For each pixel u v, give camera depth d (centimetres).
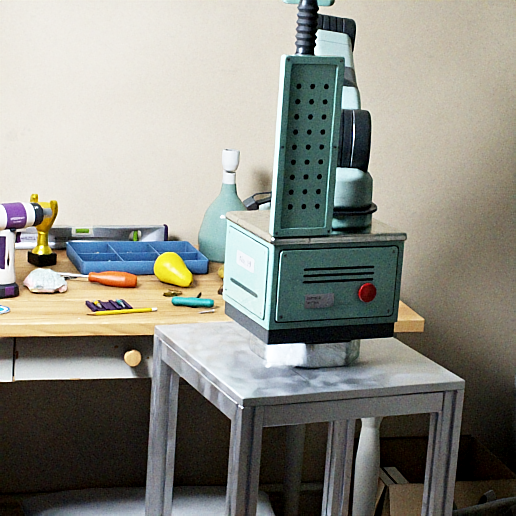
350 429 303.0
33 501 353.1
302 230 256.3
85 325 296.7
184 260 346.6
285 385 255.5
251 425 250.4
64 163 356.7
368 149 262.2
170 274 325.7
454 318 392.4
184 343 274.9
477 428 401.7
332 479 304.4
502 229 390.0
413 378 263.9
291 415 252.5
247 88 363.8
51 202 332.4
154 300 315.5
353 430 303.3
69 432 372.6
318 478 393.1
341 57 251.8
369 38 368.8
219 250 349.0
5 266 308.4
